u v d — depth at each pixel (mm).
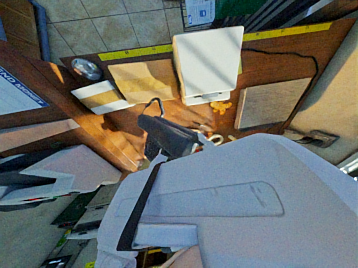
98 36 748
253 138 65
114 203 98
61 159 274
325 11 305
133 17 710
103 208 1580
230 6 299
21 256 1240
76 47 770
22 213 1332
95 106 336
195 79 262
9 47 209
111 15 692
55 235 1558
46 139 325
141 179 104
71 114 293
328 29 338
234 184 51
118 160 440
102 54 306
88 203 1751
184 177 73
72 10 658
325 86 441
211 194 55
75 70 294
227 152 68
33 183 322
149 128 180
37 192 277
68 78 315
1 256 1126
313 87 479
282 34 331
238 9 316
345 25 337
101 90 308
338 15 315
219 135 584
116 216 83
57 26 693
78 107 320
